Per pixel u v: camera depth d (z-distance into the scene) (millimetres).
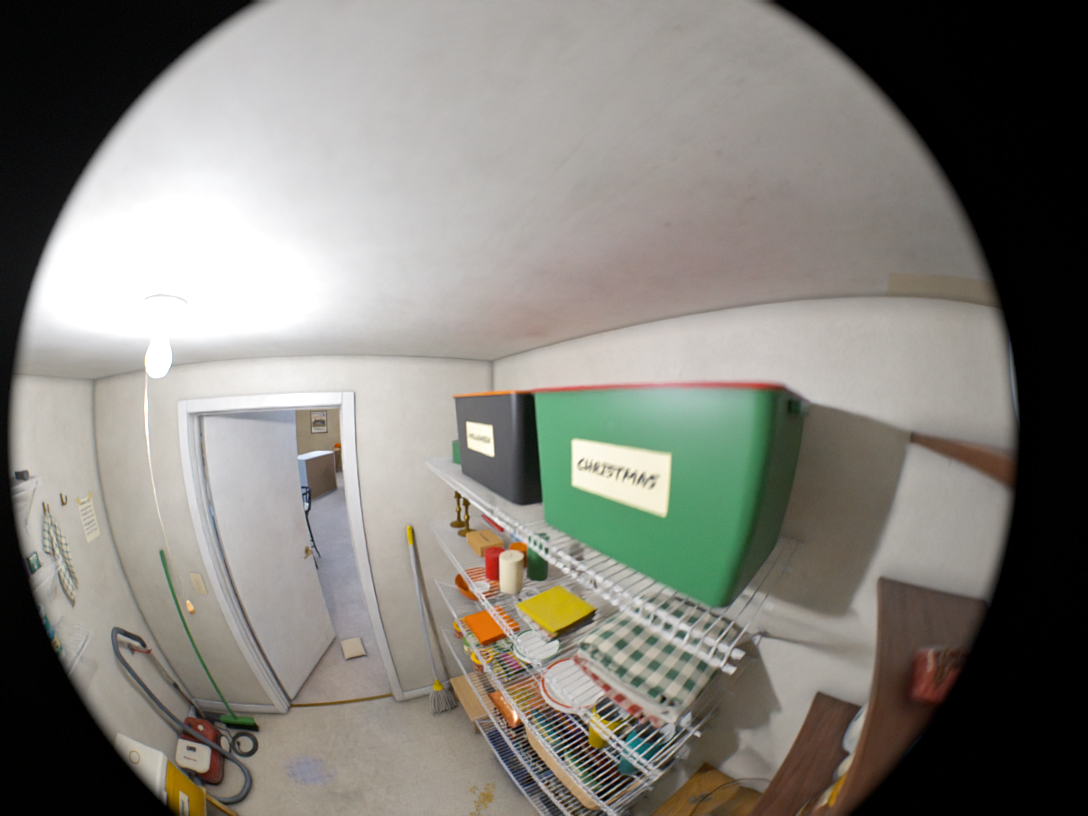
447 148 182
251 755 567
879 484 256
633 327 784
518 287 549
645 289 509
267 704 978
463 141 175
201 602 848
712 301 507
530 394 670
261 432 1411
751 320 485
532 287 547
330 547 3579
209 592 885
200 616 831
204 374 867
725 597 275
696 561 308
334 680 1484
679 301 544
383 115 128
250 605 1118
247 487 1271
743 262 322
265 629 1180
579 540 513
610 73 92
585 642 506
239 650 942
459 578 1331
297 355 1084
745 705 409
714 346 577
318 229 274
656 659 428
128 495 618
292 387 1109
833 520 341
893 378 222
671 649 446
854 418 308
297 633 1477
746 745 347
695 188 202
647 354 752
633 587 808
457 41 69
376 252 368
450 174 221
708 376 600
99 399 466
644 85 96
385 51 66
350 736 1049
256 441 1365
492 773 962
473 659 1135
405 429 1398
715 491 286
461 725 1314
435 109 133
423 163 199
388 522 1391
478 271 471
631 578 818
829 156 71
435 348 1192
